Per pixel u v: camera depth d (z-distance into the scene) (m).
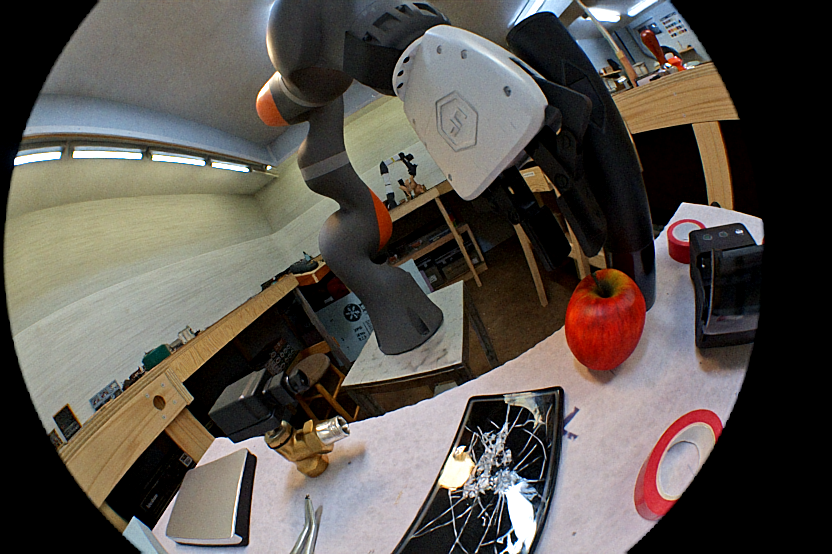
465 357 0.509
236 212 2.385
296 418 1.618
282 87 0.318
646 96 0.153
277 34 0.136
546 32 0.072
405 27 0.112
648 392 0.057
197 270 1.522
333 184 0.559
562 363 0.134
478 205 0.181
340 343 2.165
